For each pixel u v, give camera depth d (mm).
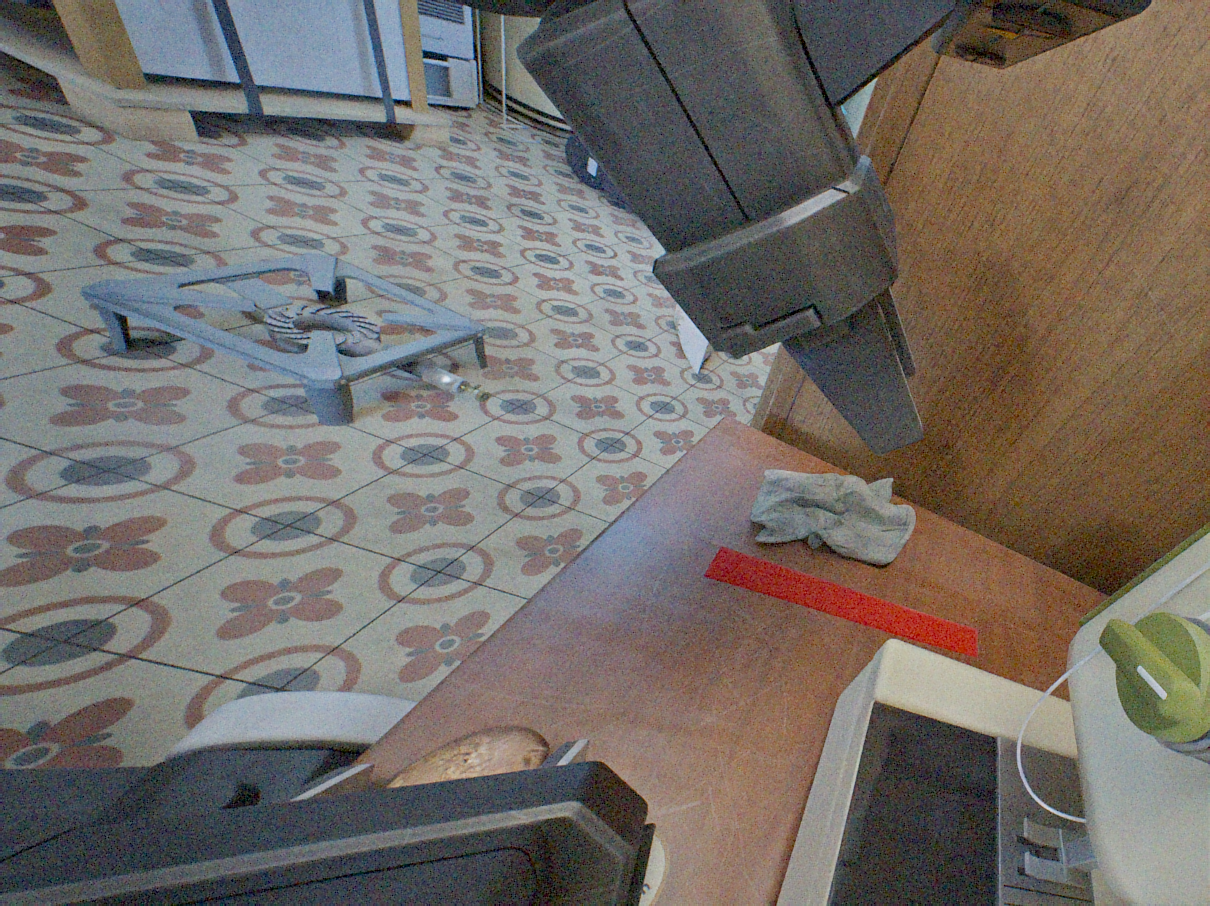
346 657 623
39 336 673
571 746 164
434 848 96
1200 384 377
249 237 939
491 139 1649
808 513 325
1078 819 164
